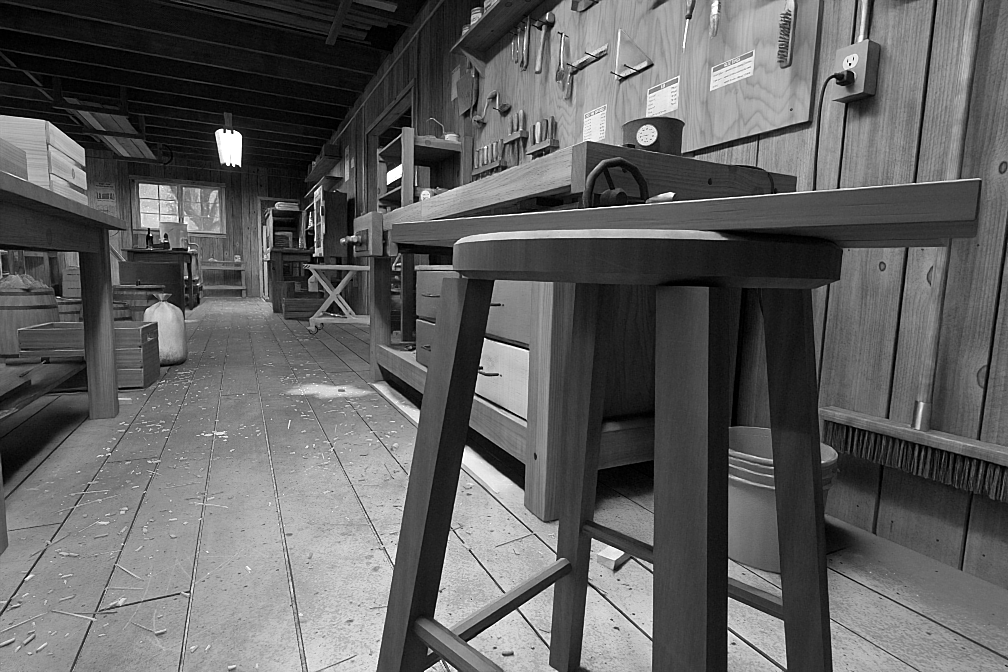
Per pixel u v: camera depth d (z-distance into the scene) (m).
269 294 9.025
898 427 1.107
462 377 0.476
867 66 1.171
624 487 1.470
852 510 1.266
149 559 1.045
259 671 0.763
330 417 2.088
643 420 1.429
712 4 1.504
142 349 2.416
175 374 2.830
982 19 1.022
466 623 0.586
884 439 1.139
